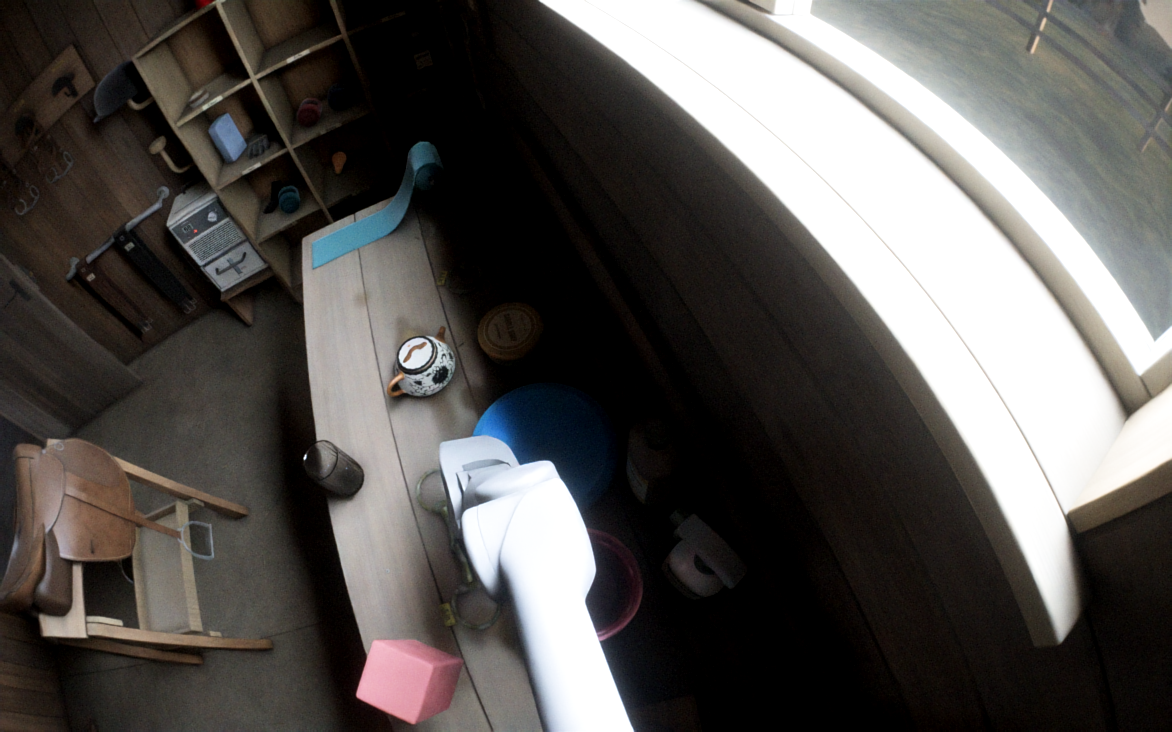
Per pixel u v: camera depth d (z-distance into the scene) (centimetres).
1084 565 14.2
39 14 53.6
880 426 30.8
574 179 82.6
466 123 193.6
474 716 56.1
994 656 21.6
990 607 22.0
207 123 139.4
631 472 63.7
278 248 197.3
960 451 18.7
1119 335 17.4
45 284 139.3
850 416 34.2
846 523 39.3
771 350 42.9
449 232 99.5
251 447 178.6
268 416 185.3
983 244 24.0
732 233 41.4
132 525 100.8
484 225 97.8
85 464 89.3
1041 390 18.9
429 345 78.0
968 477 18.5
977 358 20.2
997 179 24.1
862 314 23.2
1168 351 13.1
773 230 35.1
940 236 24.4
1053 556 14.7
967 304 21.8
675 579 55.7
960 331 21.1
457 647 61.3
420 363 76.4
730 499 62.3
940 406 19.5
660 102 34.1
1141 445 12.4
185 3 97.3
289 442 178.6
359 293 93.6
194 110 115.0
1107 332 18.0
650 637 60.5
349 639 140.6
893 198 26.1
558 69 65.6
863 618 40.1
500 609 63.1
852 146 28.8
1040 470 16.9
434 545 68.7
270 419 184.5
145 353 212.9
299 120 146.6
